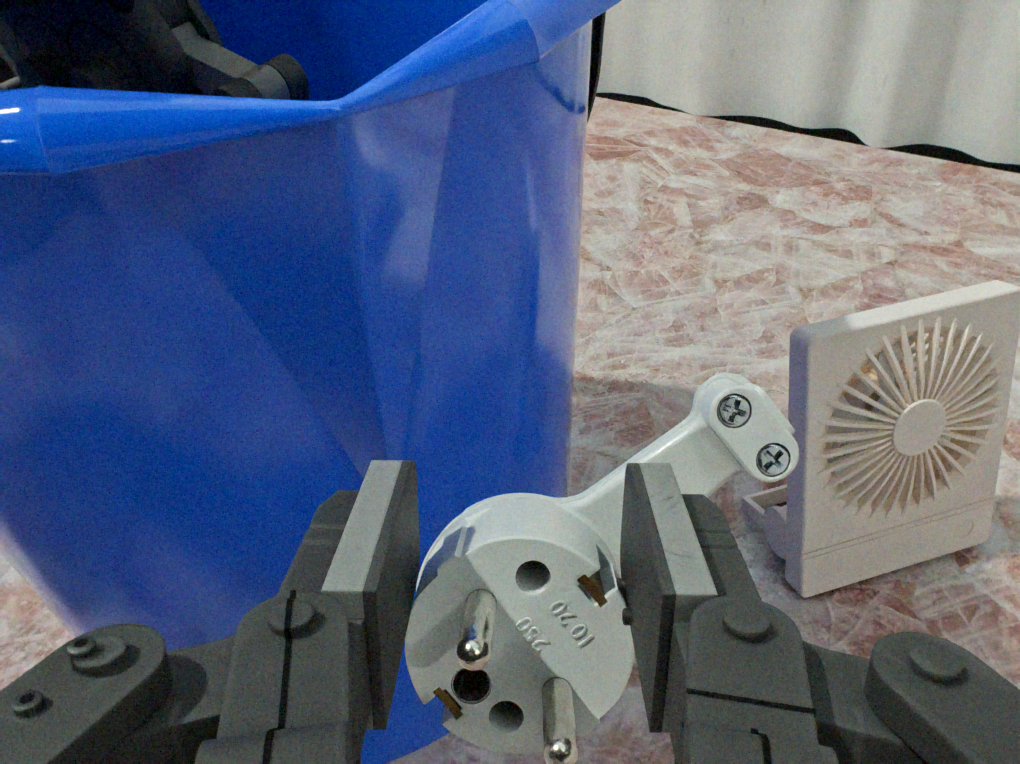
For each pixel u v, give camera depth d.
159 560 0.212
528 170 0.197
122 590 0.224
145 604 0.227
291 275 0.157
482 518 0.137
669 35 0.818
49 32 0.227
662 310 0.547
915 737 0.078
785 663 0.083
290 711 0.076
